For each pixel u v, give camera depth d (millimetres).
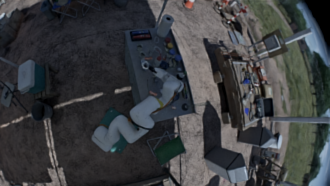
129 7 1748
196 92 1869
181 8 1838
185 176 1879
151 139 1713
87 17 1685
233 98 1529
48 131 1674
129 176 1796
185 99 1013
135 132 648
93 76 1727
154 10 1789
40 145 1660
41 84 1262
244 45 1990
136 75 1002
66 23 1650
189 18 1854
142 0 1765
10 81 1561
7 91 1129
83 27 1687
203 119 1888
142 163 1809
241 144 1996
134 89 1328
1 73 1515
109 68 1745
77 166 1724
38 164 1656
